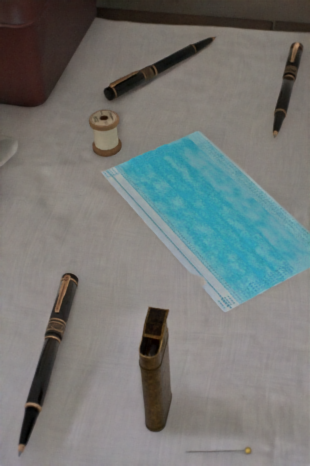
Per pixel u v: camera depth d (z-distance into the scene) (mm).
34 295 561
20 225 612
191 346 523
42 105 720
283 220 601
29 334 536
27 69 685
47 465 466
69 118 705
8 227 611
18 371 515
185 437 475
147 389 447
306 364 510
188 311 545
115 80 743
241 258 575
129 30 804
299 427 477
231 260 573
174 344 525
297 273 563
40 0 664
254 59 758
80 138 684
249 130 682
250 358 514
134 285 563
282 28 799
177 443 472
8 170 658
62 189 639
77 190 637
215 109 706
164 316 440
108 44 788
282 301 547
